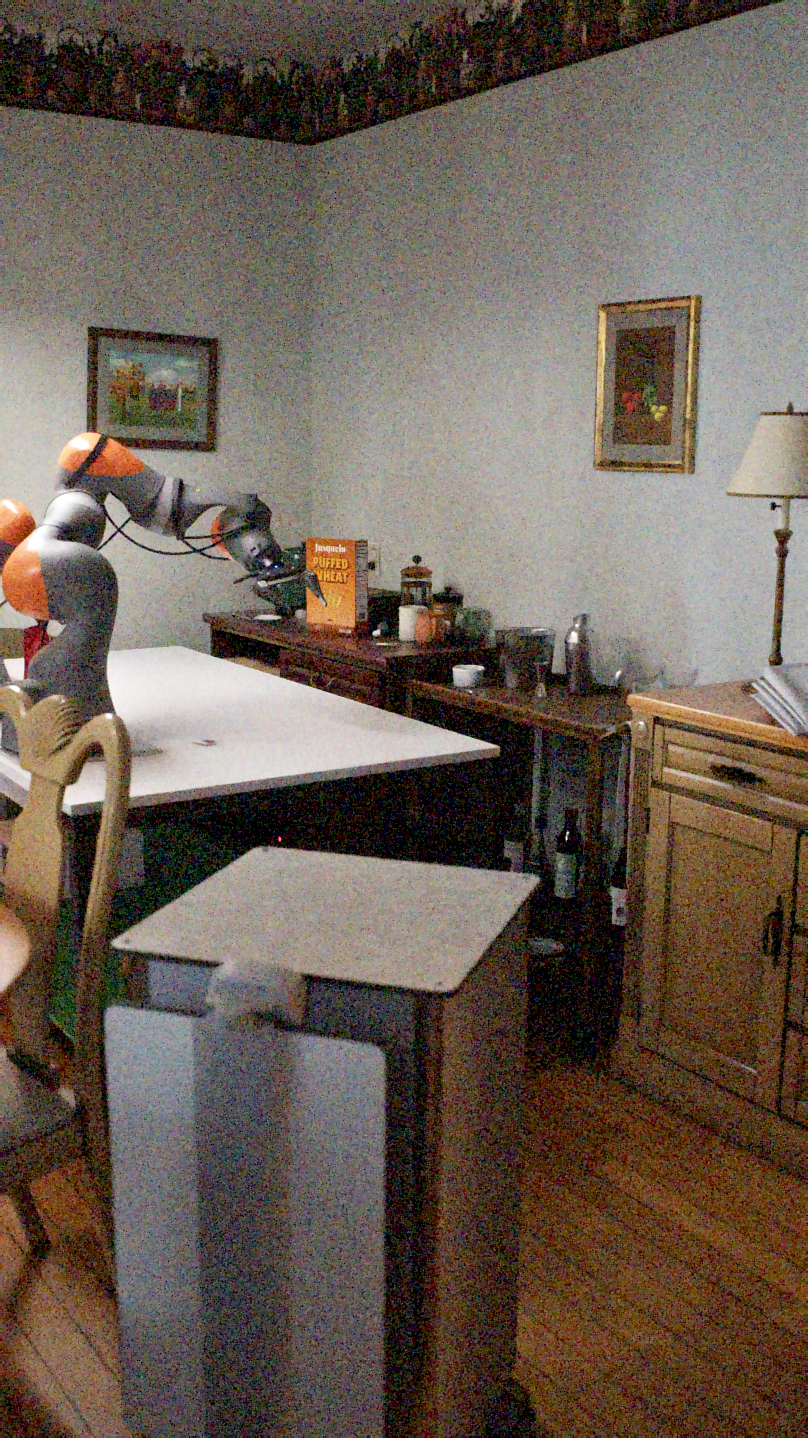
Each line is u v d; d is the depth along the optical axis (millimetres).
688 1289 2474
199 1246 1611
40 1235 2563
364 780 2998
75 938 2725
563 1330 2357
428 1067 1589
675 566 3653
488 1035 1813
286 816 4442
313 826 4307
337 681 4104
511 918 1802
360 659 3979
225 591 4993
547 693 3799
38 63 4302
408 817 3928
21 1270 2509
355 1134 1527
